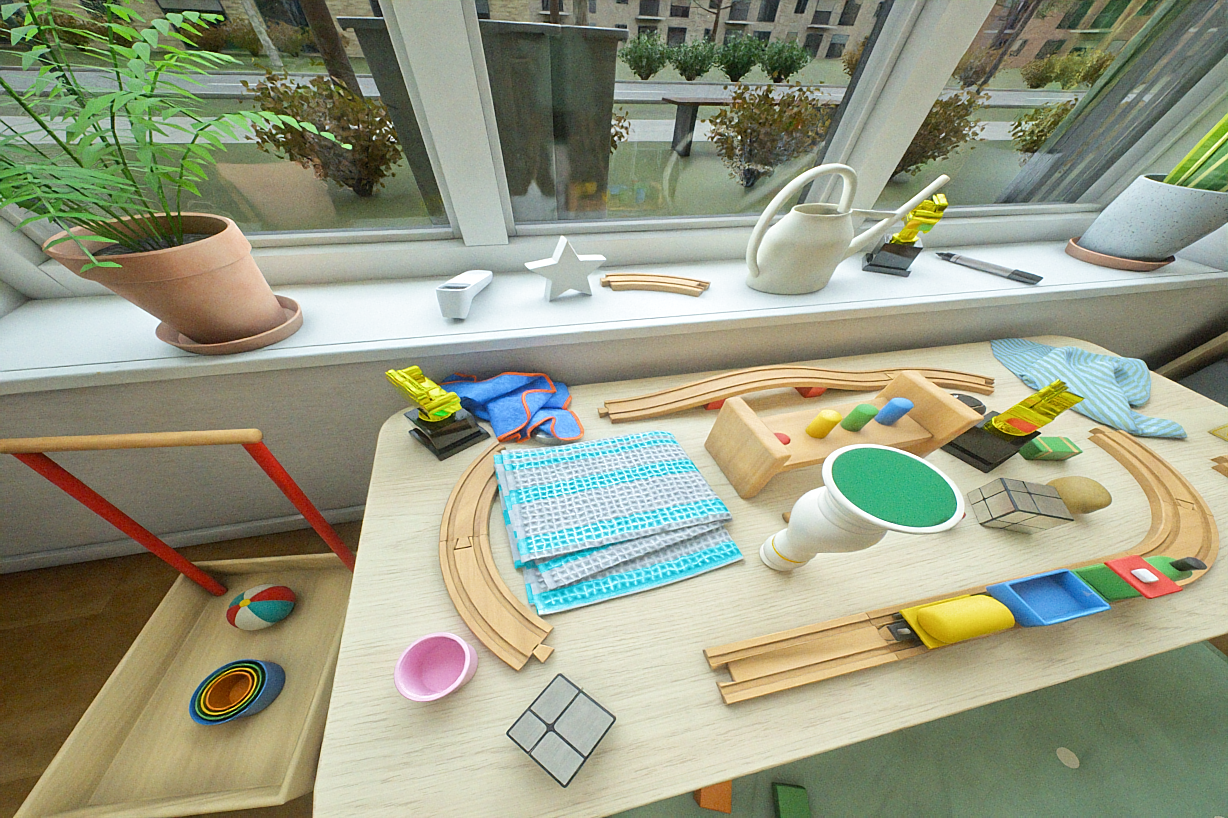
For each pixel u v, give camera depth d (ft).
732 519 1.319
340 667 1.026
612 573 1.212
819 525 0.897
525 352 1.763
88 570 2.479
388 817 0.833
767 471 1.241
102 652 2.159
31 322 1.570
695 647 1.084
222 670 1.782
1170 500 1.461
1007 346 2.243
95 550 2.422
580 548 1.213
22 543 2.271
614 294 1.885
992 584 1.201
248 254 1.368
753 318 1.775
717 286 1.979
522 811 0.845
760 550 1.275
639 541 1.257
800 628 1.094
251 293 1.389
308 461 2.139
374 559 1.239
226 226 1.359
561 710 0.853
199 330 1.380
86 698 2.010
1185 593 1.234
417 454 1.554
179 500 2.213
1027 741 1.977
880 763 1.900
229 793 1.552
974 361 2.137
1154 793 1.850
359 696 0.983
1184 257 2.449
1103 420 1.776
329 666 1.747
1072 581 1.100
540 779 0.882
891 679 1.042
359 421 1.940
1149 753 1.956
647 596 1.180
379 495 1.411
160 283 1.195
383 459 1.531
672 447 1.525
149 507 2.214
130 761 1.664
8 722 1.933
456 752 0.911
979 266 2.201
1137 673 2.211
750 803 1.787
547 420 1.554
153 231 1.282
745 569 1.250
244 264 1.338
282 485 1.632
